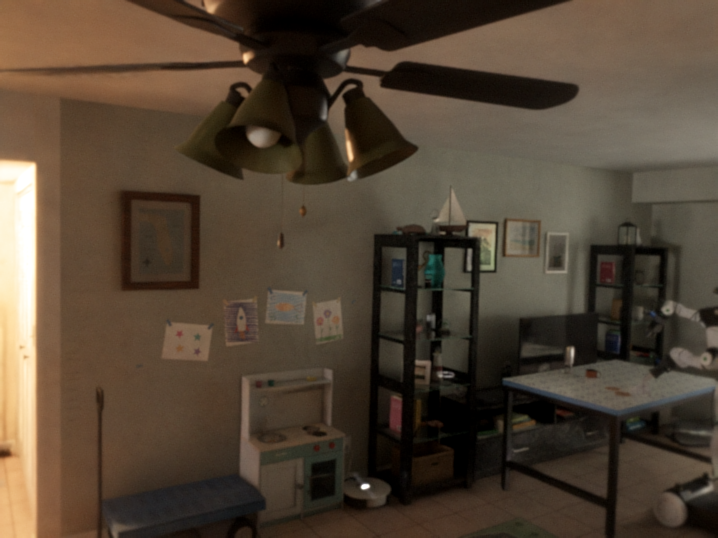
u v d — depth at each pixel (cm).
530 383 417.5
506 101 135.9
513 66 240.6
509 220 501.2
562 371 458.8
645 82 259.3
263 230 385.7
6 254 472.8
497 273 500.3
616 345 549.2
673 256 594.6
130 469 350.1
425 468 417.3
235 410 382.8
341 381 424.3
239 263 378.4
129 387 347.0
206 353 370.2
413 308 395.1
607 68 240.0
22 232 423.3
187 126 355.8
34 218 317.6
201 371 369.4
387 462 450.5
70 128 322.5
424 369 424.0
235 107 113.3
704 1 171.6
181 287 356.5
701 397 416.9
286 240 394.9
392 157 115.4
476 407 440.0
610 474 361.9
